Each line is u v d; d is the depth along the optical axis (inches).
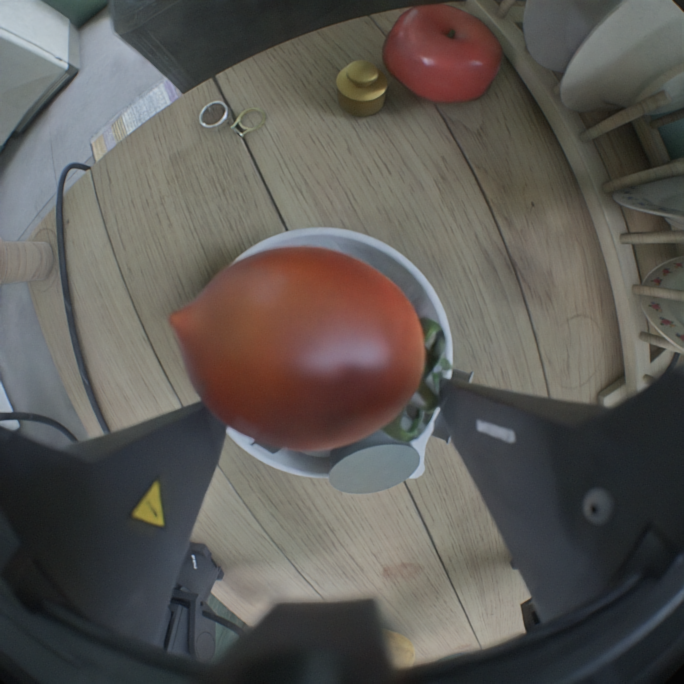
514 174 7.49
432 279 8.25
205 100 7.49
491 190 7.65
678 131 5.48
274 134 7.69
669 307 5.56
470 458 3.00
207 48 8.90
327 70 7.18
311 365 2.42
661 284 6.34
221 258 8.45
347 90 6.42
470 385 3.19
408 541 10.01
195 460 2.93
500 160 7.44
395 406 3.00
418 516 9.76
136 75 33.33
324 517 9.93
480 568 10.27
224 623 7.41
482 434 2.77
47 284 8.92
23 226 39.18
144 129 7.72
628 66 2.51
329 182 7.90
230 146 7.80
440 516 9.72
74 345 8.93
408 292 7.29
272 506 9.95
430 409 3.69
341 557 10.32
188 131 7.72
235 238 8.32
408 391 3.08
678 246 6.60
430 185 7.76
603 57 2.68
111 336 9.11
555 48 4.31
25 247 7.20
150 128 7.71
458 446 3.26
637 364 7.10
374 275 3.02
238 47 9.70
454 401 3.32
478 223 7.87
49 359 43.83
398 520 9.81
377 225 8.06
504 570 10.30
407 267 6.46
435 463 9.29
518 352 8.48
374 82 6.33
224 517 10.23
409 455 6.26
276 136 7.70
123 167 7.99
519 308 8.24
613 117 4.32
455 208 7.84
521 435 2.18
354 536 10.05
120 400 9.56
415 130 7.46
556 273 7.95
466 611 11.01
